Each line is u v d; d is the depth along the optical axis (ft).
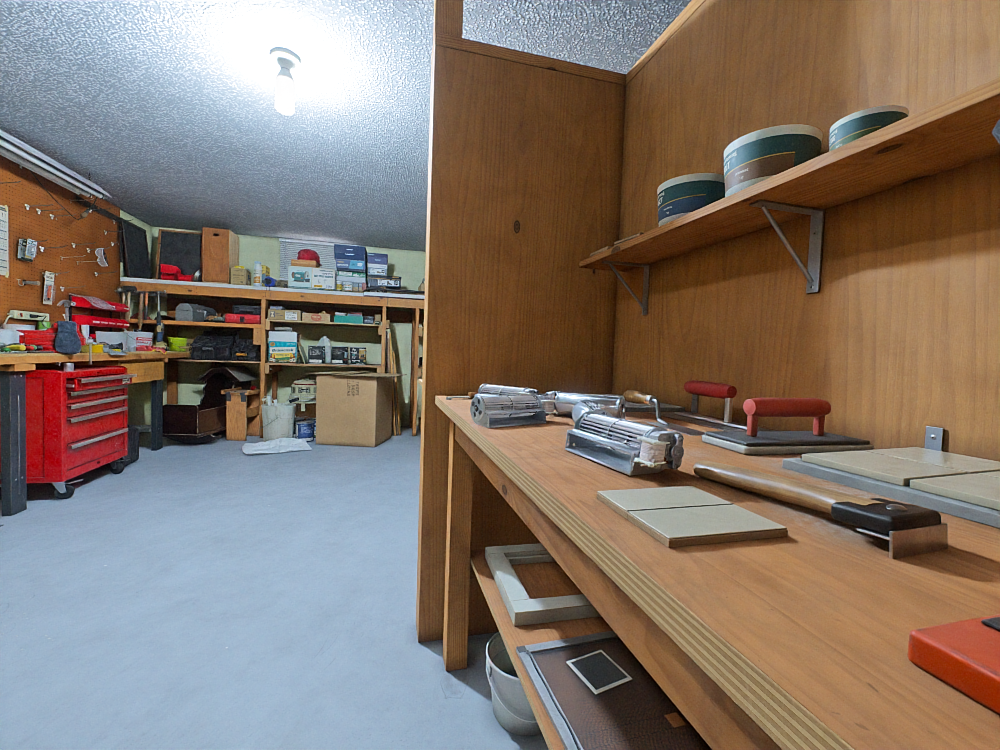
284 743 3.357
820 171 2.110
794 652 0.668
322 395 13.636
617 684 2.611
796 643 0.689
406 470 11.100
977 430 1.937
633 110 4.696
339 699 3.796
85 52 6.022
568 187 4.744
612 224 4.899
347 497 8.940
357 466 11.317
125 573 5.728
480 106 4.457
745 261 3.199
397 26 5.336
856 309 2.443
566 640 2.989
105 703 3.669
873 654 0.670
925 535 1.043
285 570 5.946
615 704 2.464
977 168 1.958
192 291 13.645
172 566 5.948
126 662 4.145
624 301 4.782
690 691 0.976
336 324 15.135
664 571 0.908
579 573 1.521
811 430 2.681
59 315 10.701
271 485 9.538
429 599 4.570
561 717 2.371
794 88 2.846
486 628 4.749
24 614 4.809
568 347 4.835
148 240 14.829
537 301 4.716
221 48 5.844
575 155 4.746
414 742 3.405
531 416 2.942
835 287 2.559
